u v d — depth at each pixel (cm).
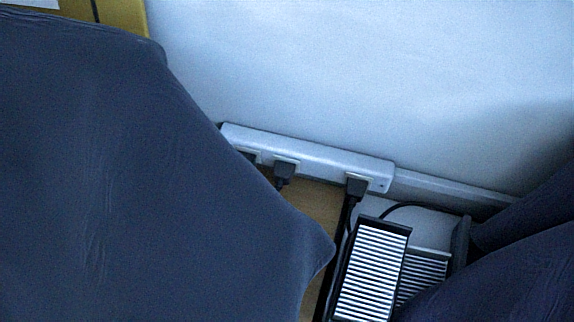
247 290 38.9
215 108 61.4
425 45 43.1
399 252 50.4
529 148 50.3
